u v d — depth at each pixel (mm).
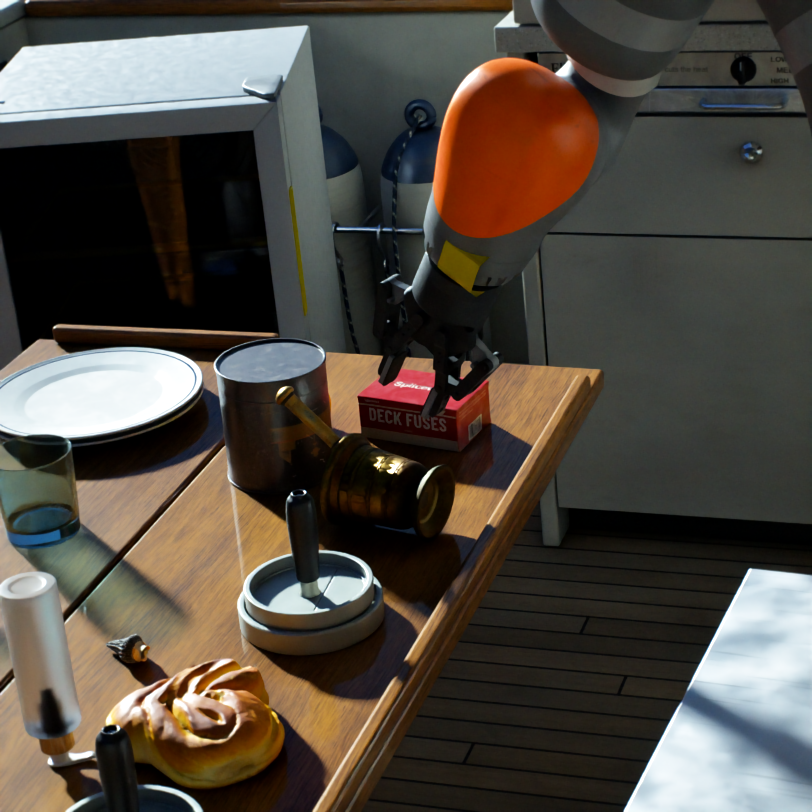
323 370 2083
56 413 2289
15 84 3183
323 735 1688
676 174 3083
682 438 3268
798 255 3077
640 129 3071
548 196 1695
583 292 3214
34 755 1692
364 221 3750
